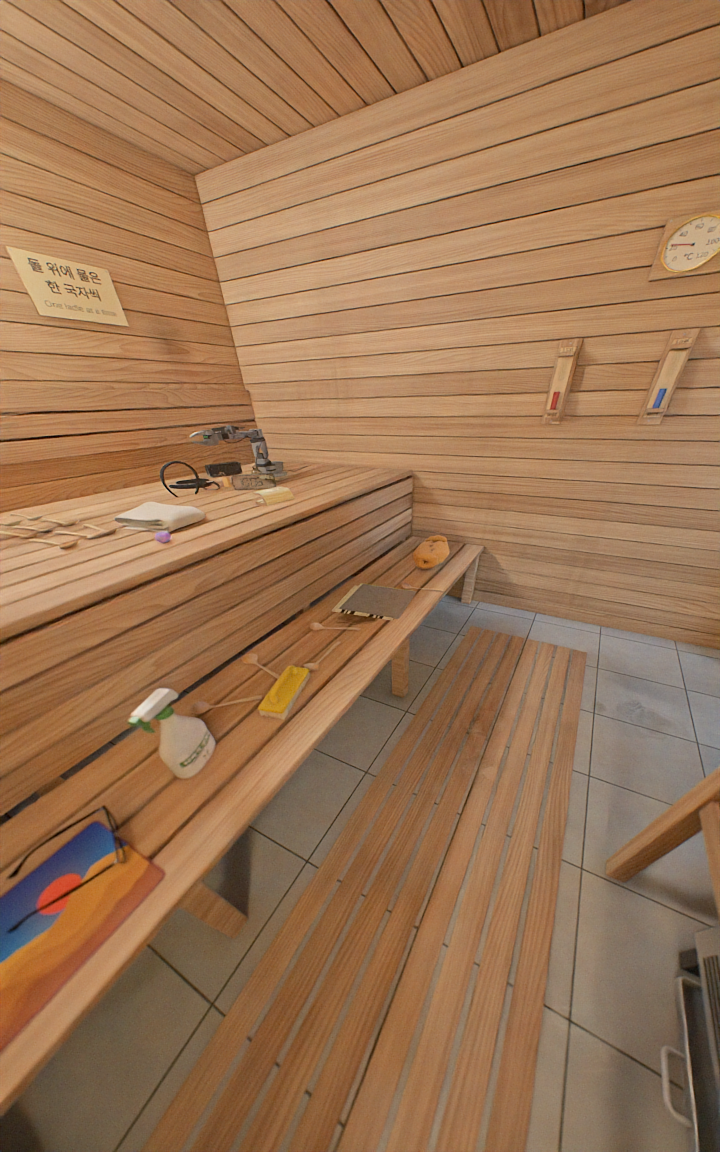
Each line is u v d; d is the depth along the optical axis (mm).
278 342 1748
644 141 965
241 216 1486
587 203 1077
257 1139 589
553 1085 631
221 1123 603
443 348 1446
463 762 1184
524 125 1037
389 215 1281
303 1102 622
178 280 1538
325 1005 718
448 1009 709
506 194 1130
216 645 1026
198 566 900
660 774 1135
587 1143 581
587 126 991
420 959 773
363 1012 708
